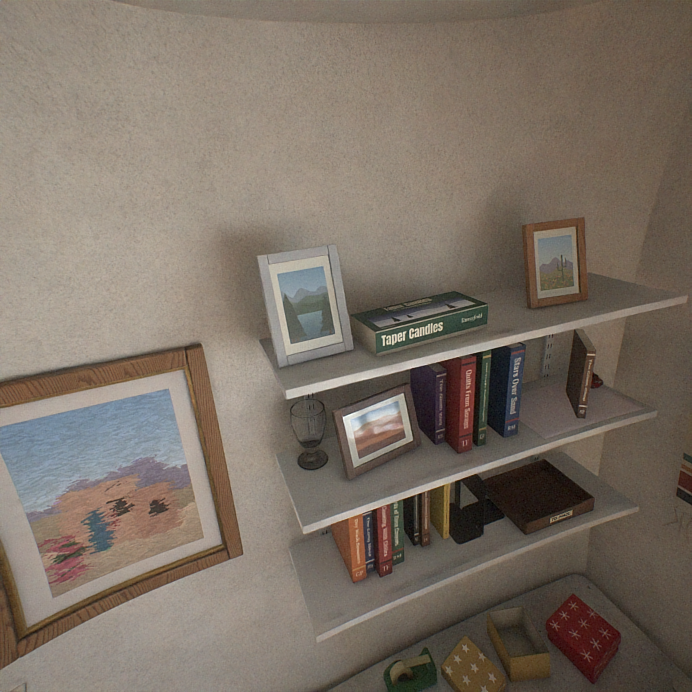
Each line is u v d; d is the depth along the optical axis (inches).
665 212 47.69
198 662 47.32
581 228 38.71
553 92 39.84
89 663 42.52
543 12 36.94
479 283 44.07
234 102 31.18
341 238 37.30
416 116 36.11
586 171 44.04
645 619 62.33
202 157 31.60
